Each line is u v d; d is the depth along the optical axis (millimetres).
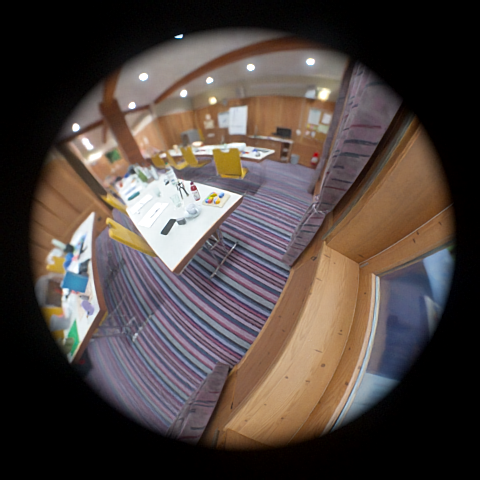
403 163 106
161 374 544
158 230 696
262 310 1005
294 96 1472
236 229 1592
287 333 441
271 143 2733
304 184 2297
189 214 755
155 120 2190
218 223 743
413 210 144
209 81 1399
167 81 885
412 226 168
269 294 1093
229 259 1343
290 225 1597
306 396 172
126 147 1533
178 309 1008
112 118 813
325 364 248
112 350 545
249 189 2158
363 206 308
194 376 592
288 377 246
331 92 947
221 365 646
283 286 1129
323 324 361
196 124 3458
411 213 155
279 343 433
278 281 1165
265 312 991
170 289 1134
